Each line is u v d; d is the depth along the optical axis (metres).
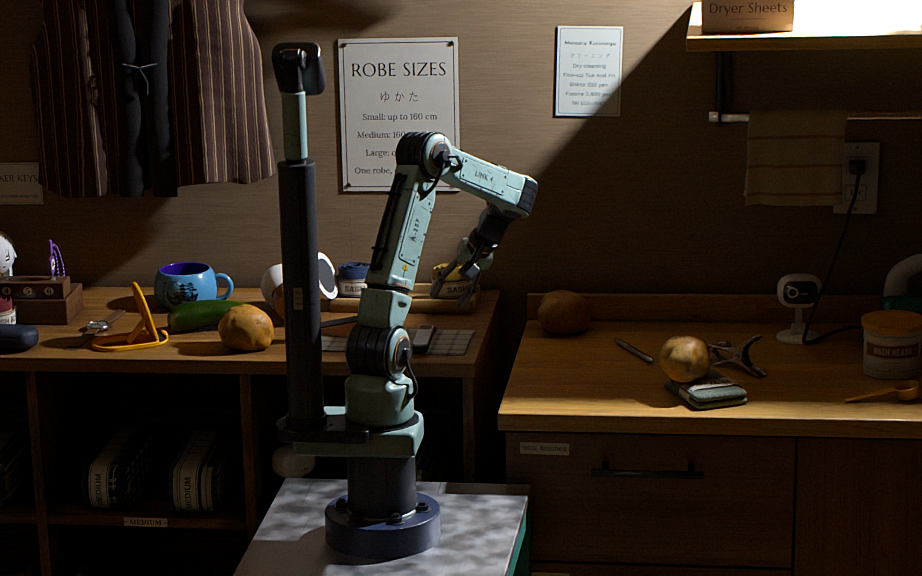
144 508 4.203
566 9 4.118
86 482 4.189
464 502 3.839
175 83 4.223
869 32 3.748
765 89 4.092
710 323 4.216
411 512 3.677
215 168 4.256
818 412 3.770
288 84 3.459
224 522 4.137
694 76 4.110
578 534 3.919
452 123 4.226
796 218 4.155
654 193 4.193
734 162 4.145
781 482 3.815
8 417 4.475
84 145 4.292
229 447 4.247
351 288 4.225
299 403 3.610
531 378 4.000
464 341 4.029
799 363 3.991
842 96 4.068
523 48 4.156
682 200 4.187
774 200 3.897
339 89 4.251
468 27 4.165
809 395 3.844
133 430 4.341
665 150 4.164
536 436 3.877
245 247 4.389
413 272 3.623
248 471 4.094
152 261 4.437
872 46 3.739
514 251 4.283
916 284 4.149
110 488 4.179
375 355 3.582
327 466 4.340
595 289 4.274
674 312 4.233
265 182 4.338
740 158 4.141
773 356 4.032
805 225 4.156
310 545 3.712
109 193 4.316
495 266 4.299
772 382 3.912
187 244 4.411
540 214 4.250
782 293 4.062
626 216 4.218
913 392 3.779
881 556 3.821
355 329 3.607
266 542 3.733
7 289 4.260
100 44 4.226
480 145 4.231
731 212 4.176
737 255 4.199
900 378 3.888
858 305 4.159
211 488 4.139
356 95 4.246
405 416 3.621
